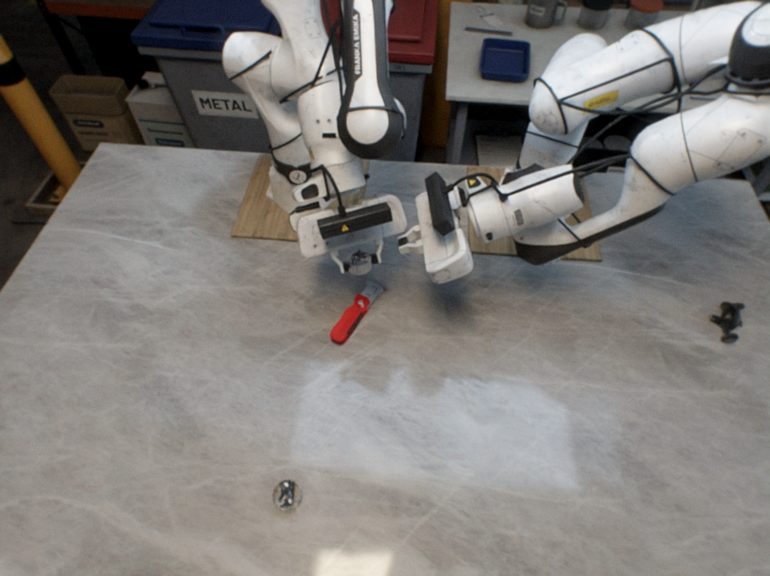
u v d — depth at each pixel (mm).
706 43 804
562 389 978
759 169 2401
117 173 1343
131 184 1318
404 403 959
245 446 909
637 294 1114
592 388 979
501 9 2132
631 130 2339
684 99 1747
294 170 1147
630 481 876
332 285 1125
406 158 2164
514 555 807
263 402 959
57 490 865
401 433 924
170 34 1807
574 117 913
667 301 1103
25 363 1008
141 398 964
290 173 1153
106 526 831
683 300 1105
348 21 745
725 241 1208
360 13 741
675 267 1160
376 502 853
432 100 2632
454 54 1921
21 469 886
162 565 798
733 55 723
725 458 902
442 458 897
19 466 889
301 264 1161
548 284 1129
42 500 855
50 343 1035
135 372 996
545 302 1100
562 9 2132
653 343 1040
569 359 1017
